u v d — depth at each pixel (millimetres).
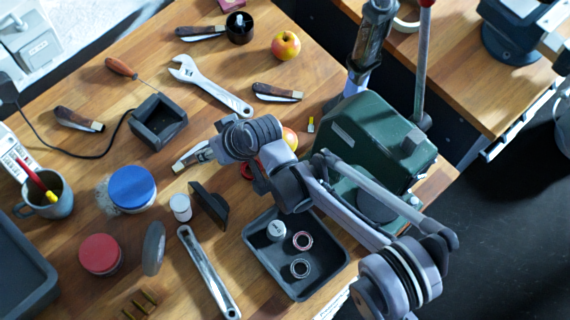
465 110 1325
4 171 1206
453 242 630
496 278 2053
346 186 1208
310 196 900
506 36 1350
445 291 2026
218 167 1237
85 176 1212
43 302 1075
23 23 1087
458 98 1330
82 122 1240
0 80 1080
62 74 1421
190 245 1159
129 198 1158
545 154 2237
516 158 2224
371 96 993
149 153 1239
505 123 1315
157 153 1240
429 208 2131
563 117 2204
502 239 2106
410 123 1012
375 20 987
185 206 1118
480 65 1365
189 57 1311
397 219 1189
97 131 1245
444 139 1505
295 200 892
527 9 1309
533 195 2174
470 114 1321
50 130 1244
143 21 1523
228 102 1284
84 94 1279
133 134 1252
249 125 928
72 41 1359
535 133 2267
